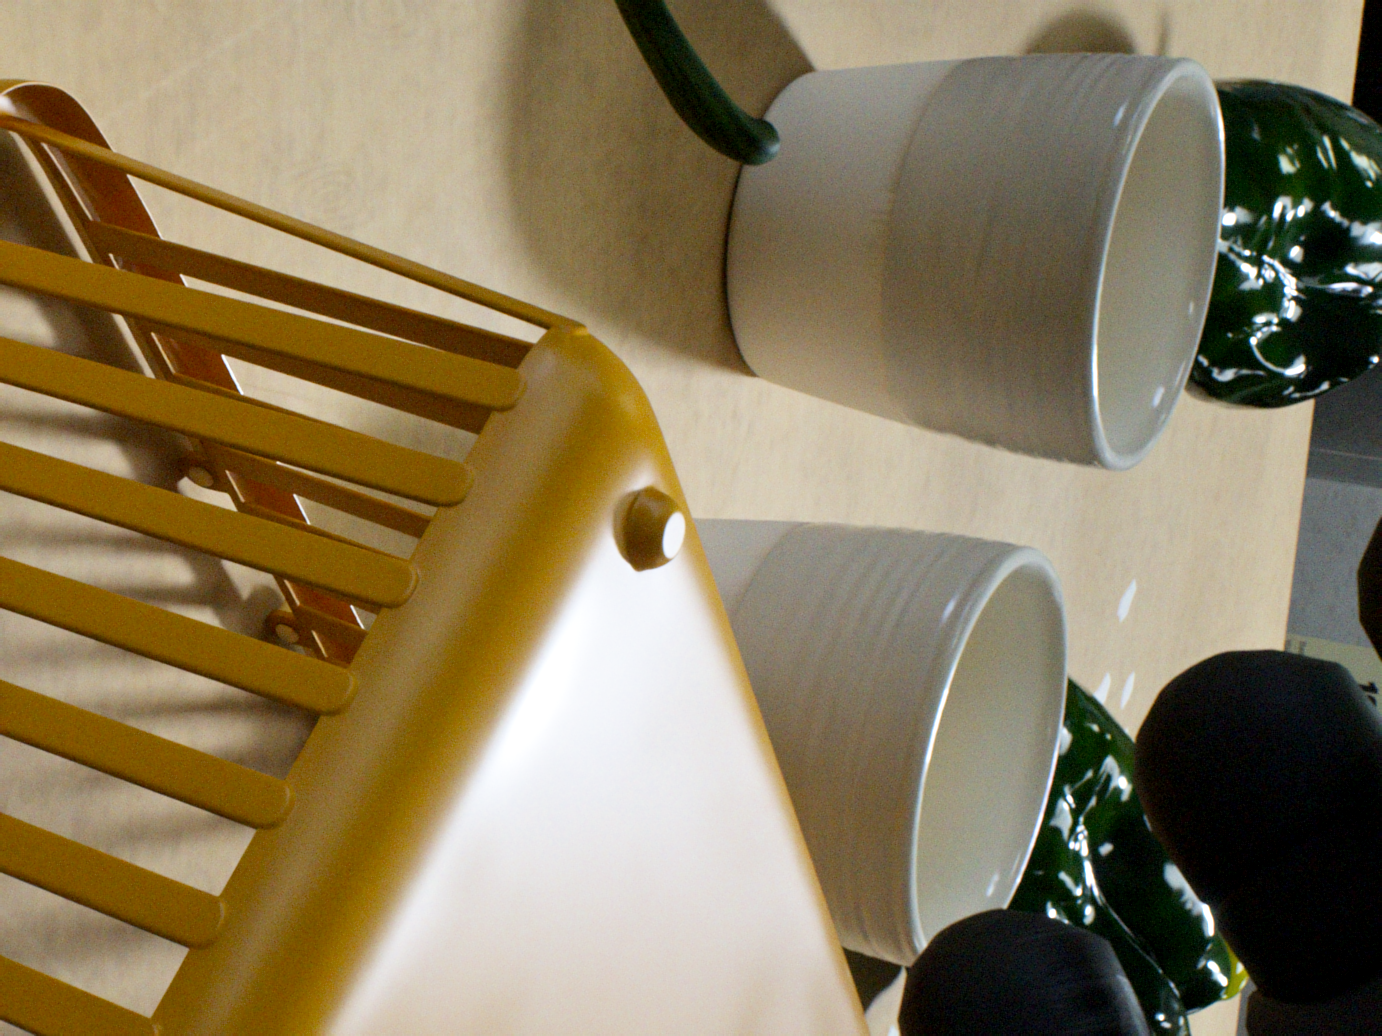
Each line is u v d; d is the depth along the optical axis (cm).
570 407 20.9
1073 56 39.0
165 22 28.3
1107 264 42.3
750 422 43.2
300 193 31.1
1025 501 56.0
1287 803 14.0
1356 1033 13.6
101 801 30.1
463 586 20.1
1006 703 39.7
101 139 25.9
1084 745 48.2
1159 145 41.0
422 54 32.7
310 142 31.0
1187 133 40.6
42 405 27.8
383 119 32.3
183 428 21.7
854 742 35.1
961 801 39.9
